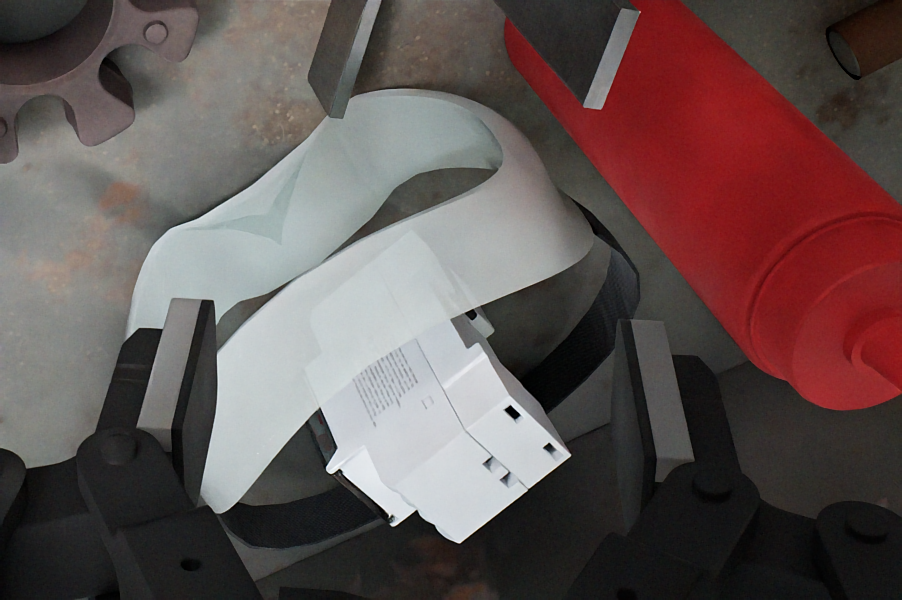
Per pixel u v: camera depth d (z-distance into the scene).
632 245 0.591
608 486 0.602
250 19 0.517
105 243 0.544
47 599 0.229
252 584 0.197
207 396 0.263
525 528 0.600
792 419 0.598
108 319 0.558
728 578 0.208
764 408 0.606
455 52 0.539
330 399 0.538
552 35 0.387
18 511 0.223
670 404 0.236
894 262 0.382
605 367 0.614
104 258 0.546
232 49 0.521
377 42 0.531
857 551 0.205
